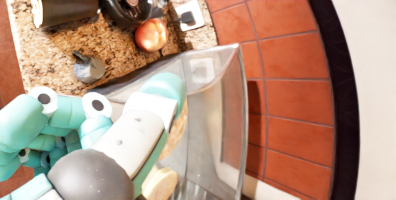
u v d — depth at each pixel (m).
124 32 0.334
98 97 0.072
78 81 0.293
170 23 0.362
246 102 0.098
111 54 0.316
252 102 0.124
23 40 0.295
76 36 0.312
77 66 0.275
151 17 0.348
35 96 0.067
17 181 0.932
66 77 0.292
